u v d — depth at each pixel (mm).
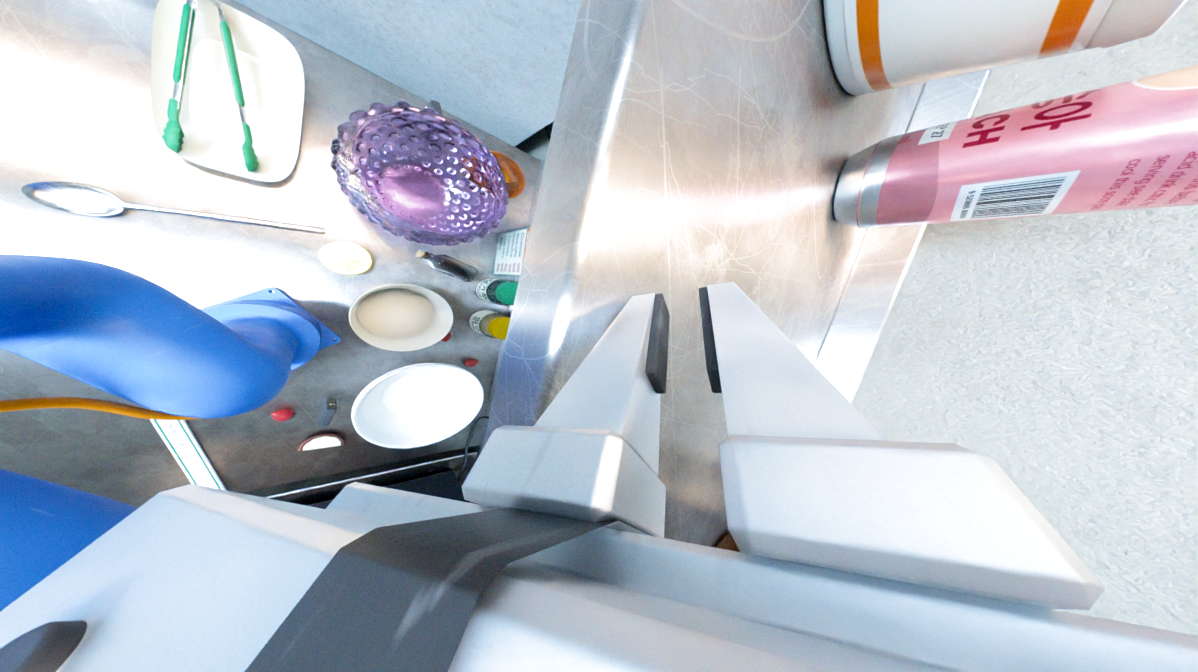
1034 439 180
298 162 402
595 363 54
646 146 70
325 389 492
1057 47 95
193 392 216
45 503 100
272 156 379
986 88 206
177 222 355
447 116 491
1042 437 178
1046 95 188
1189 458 148
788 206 130
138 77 314
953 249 210
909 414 219
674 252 88
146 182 334
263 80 360
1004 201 124
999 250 196
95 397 353
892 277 223
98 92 303
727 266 111
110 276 188
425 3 346
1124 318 163
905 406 221
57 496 104
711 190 91
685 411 123
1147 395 157
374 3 356
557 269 71
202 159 341
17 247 299
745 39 81
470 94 496
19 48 274
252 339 286
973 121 125
